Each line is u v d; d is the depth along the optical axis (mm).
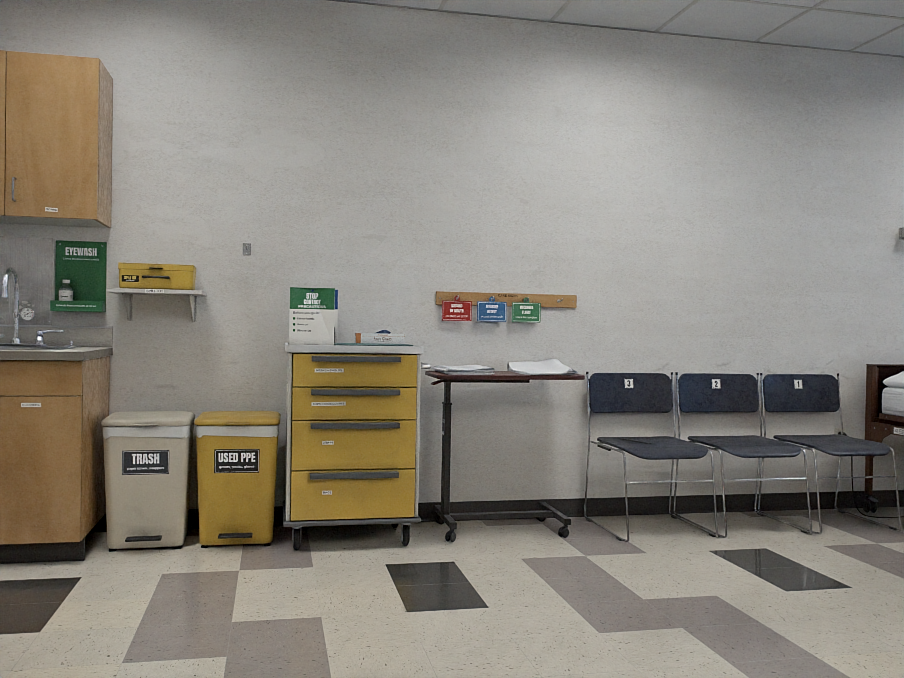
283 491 4217
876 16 4298
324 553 3722
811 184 4813
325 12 4217
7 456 3397
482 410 4427
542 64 4461
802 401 4777
